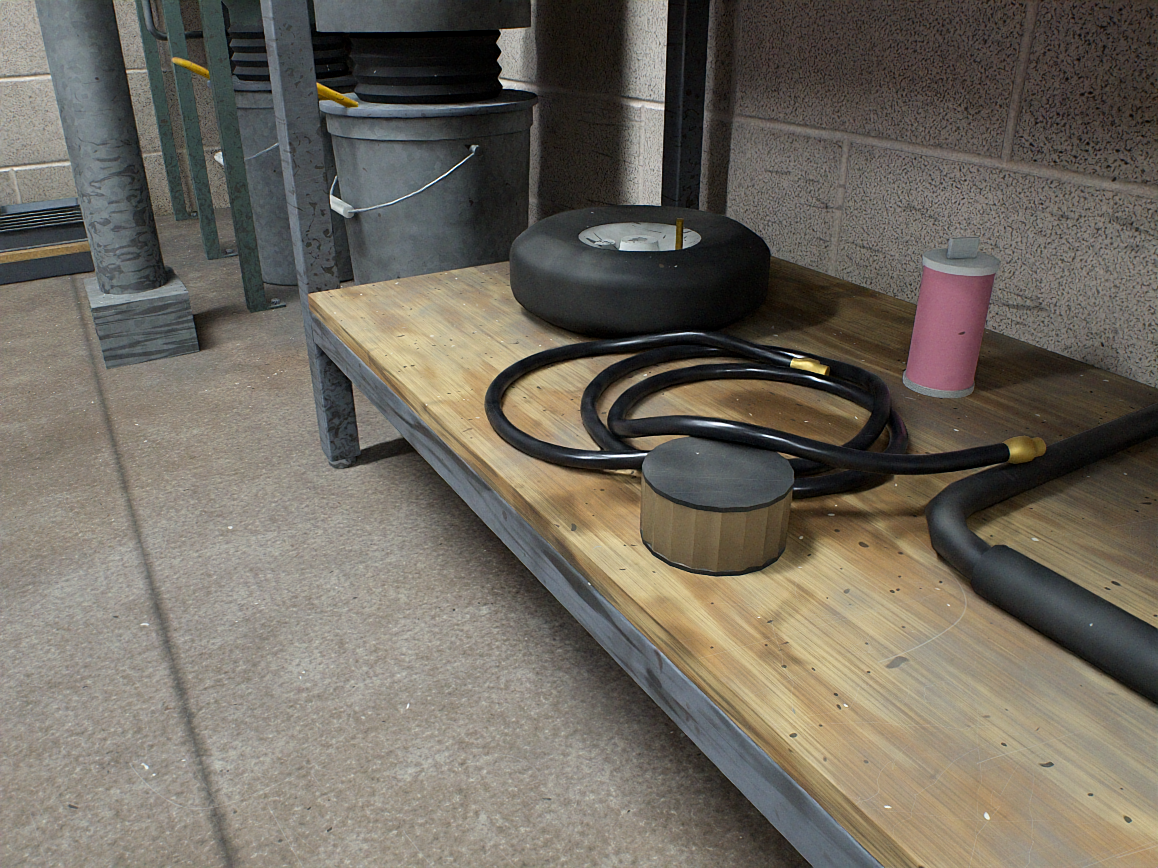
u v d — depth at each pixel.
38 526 0.940
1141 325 0.756
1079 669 0.413
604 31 1.342
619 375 0.725
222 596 0.830
